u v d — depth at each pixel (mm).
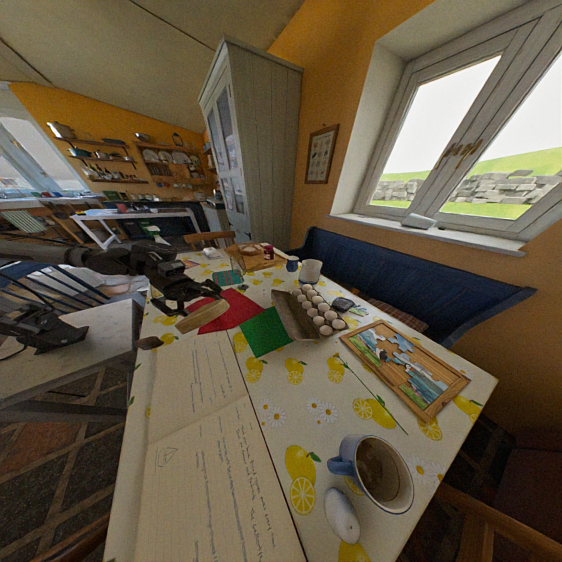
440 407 356
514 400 741
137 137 2653
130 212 2466
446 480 667
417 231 791
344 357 462
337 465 236
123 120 2570
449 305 791
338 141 958
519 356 672
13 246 280
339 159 996
